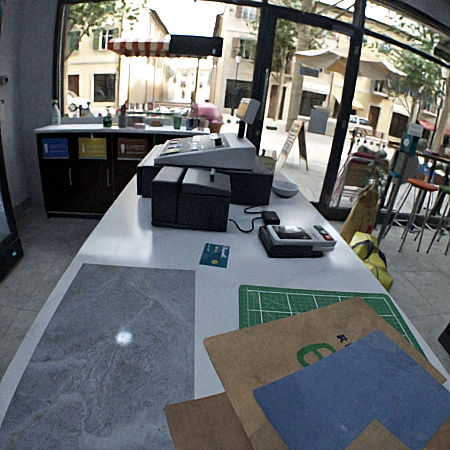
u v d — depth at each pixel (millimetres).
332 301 466
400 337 386
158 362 325
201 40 2209
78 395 263
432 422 243
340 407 277
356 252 1976
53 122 2333
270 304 448
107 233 606
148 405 270
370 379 313
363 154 3336
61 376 279
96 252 532
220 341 368
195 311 421
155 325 382
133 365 315
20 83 2205
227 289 478
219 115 3127
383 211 2984
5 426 200
